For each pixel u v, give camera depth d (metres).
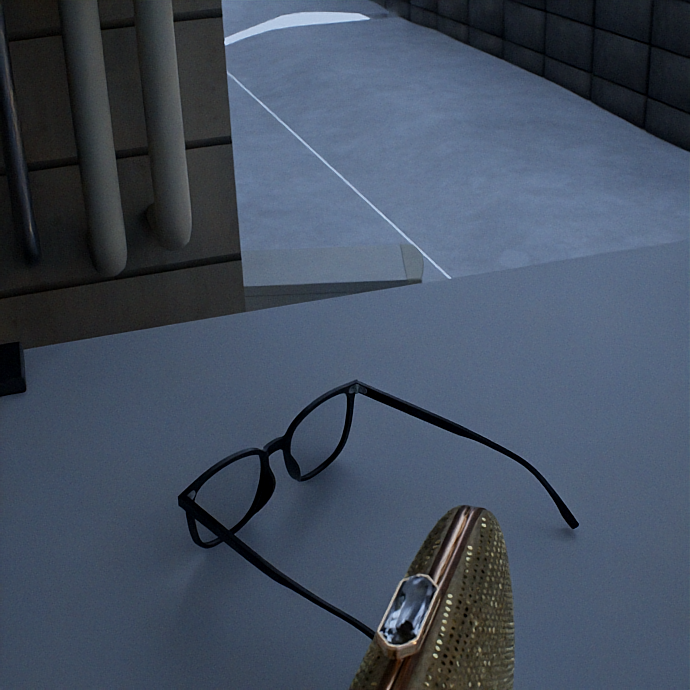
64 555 0.529
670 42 3.650
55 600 0.497
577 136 3.824
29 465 0.606
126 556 0.527
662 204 3.160
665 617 0.470
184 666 0.455
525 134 3.852
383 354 0.719
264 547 0.531
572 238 2.919
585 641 0.460
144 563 0.522
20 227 1.121
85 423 0.648
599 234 2.930
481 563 0.311
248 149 4.056
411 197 3.421
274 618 0.482
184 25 1.200
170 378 0.698
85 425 0.646
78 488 0.584
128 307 1.333
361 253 2.095
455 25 5.451
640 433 0.615
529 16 4.645
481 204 3.243
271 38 5.801
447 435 0.622
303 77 4.922
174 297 1.348
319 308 0.790
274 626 0.477
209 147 1.275
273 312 0.786
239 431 0.634
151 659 0.459
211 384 0.689
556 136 3.827
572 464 0.589
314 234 3.192
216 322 0.774
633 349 0.712
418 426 0.633
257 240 3.164
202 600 0.495
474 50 5.217
